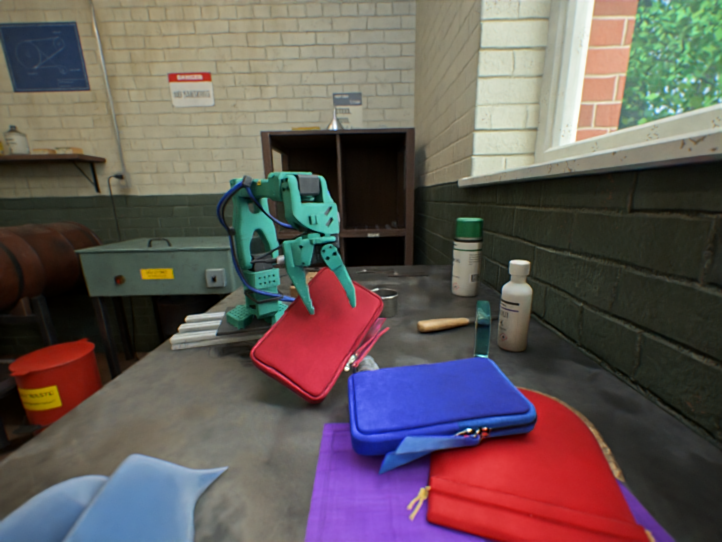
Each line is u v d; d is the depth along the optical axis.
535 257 0.652
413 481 0.273
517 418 0.286
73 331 2.440
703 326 0.332
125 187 2.130
